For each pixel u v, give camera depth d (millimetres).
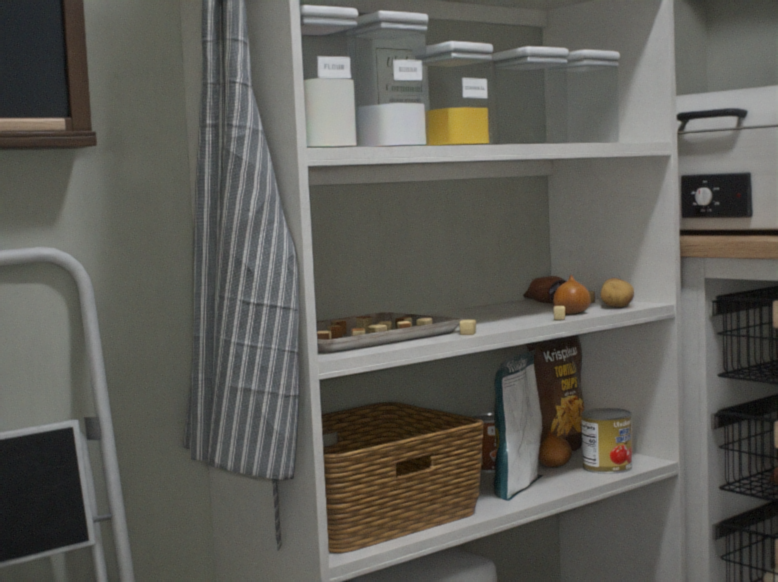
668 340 2336
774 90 2275
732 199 2318
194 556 2039
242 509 1960
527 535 2582
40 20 1802
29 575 1845
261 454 1693
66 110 1837
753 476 2407
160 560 1996
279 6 1714
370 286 2264
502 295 2496
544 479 2261
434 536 1929
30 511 1749
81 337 1885
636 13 2319
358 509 1857
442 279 2383
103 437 1842
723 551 2411
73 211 1866
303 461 1785
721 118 2328
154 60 1945
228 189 1698
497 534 2521
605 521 2526
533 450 2188
